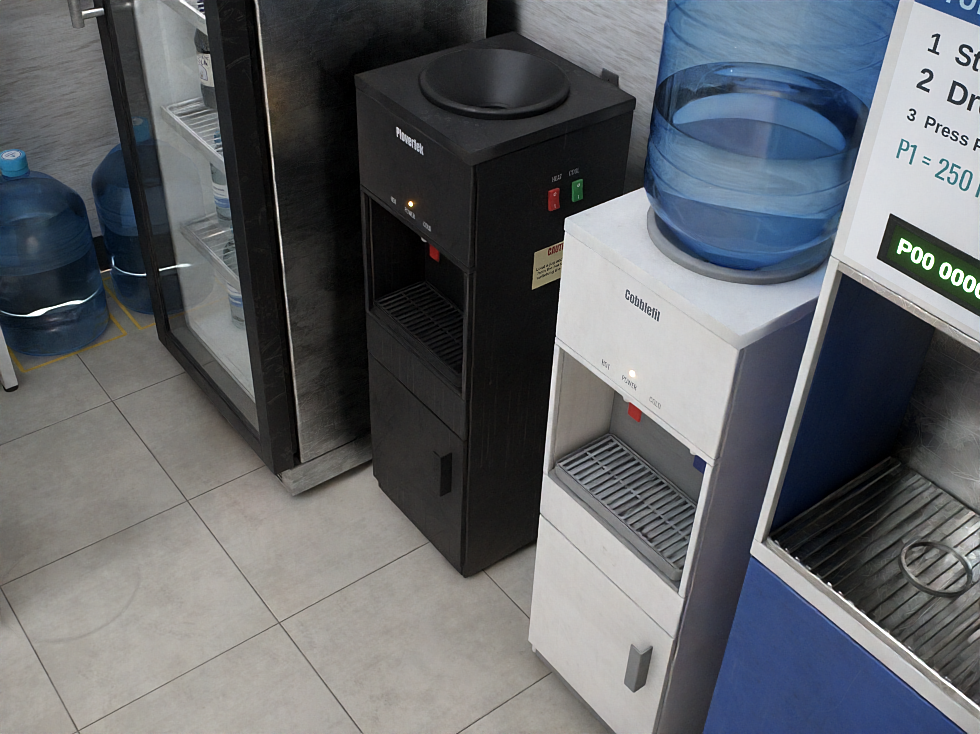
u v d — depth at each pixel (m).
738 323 1.331
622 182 1.883
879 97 0.992
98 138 2.842
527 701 2.050
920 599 1.314
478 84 1.868
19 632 2.126
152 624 2.152
